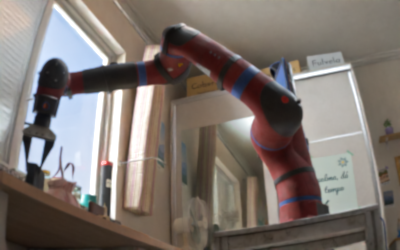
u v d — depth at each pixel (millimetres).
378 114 3115
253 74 1069
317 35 3096
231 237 1029
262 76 1071
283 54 3333
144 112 2420
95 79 1228
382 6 2725
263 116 1064
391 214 2721
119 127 2343
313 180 1133
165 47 1181
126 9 2692
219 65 1092
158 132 2506
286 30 3043
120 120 2372
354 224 907
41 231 990
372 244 862
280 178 1164
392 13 2788
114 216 2085
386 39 3107
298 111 1045
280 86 1067
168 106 3200
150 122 2429
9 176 646
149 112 2419
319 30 3038
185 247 2350
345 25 2969
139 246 1162
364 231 1149
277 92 1046
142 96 2480
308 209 1075
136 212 2254
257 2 2753
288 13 2860
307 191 1104
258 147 1195
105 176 2067
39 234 1032
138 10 2783
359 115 2614
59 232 989
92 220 880
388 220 2711
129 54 2661
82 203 1857
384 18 2855
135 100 2627
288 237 966
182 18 2891
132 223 2254
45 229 962
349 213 923
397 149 2923
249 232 1012
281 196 1145
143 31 2930
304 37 3122
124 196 2202
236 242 1017
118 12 2596
